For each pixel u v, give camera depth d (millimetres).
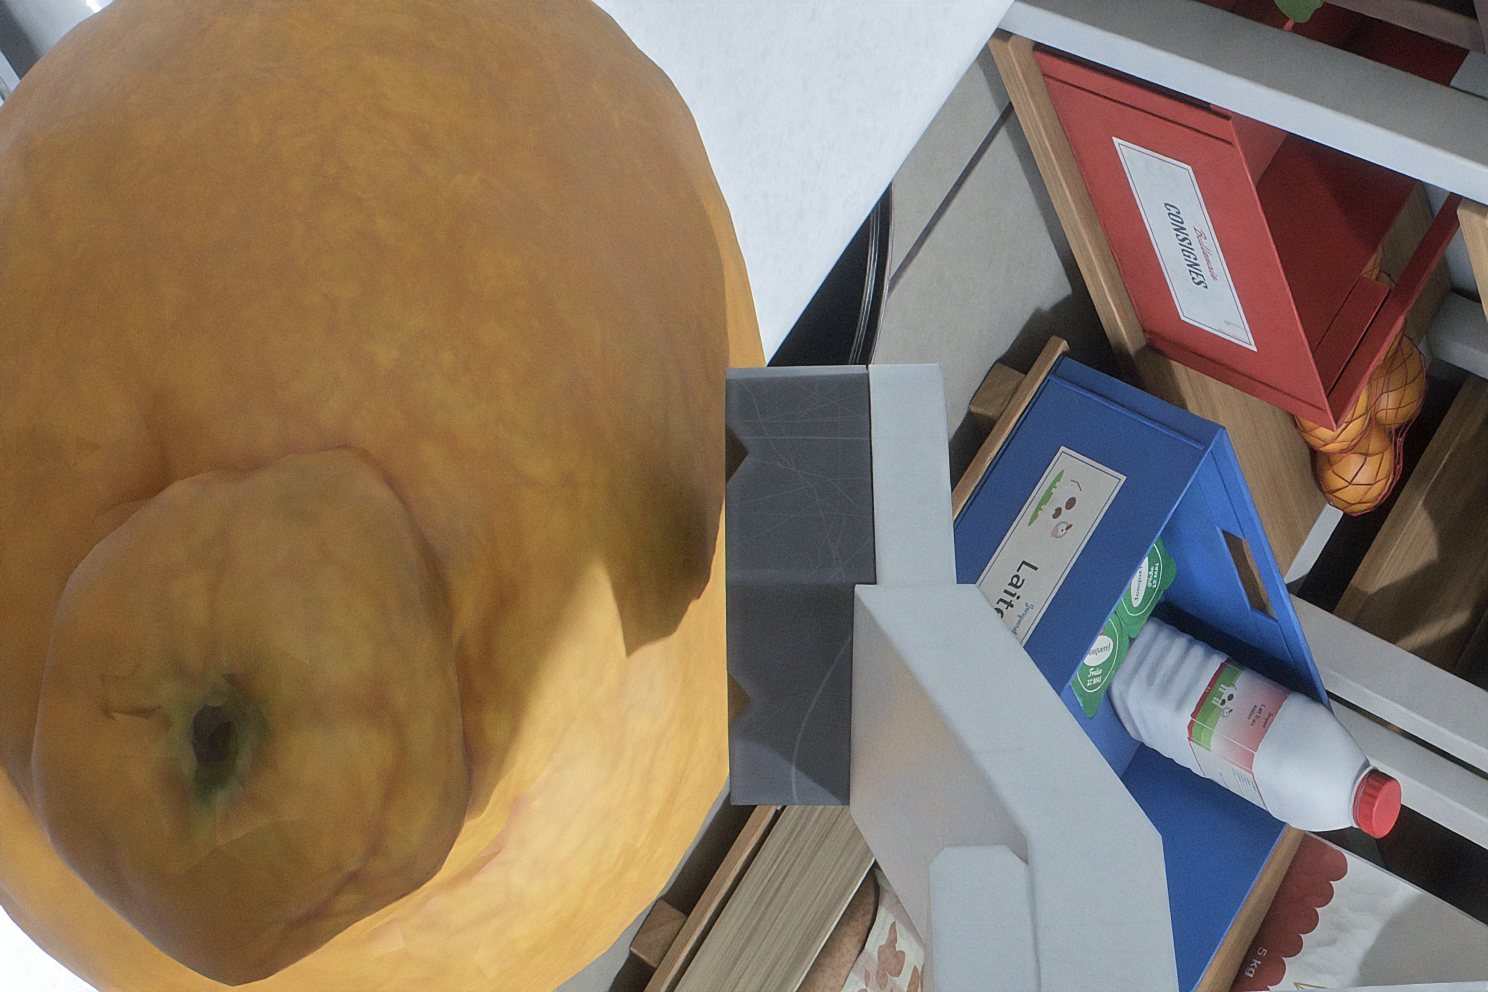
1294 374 1926
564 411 162
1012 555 1947
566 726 165
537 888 170
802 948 1833
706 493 175
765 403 162
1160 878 147
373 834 147
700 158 186
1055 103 1869
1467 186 1601
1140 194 1882
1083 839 147
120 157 156
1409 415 2260
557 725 164
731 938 1856
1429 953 2243
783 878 1868
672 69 625
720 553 177
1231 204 1812
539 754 163
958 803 153
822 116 672
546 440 160
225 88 159
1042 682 153
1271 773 2090
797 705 162
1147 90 1778
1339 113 1637
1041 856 146
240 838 143
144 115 158
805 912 1847
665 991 1854
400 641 147
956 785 153
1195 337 1983
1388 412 2253
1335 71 1656
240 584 142
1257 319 1903
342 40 162
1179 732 2143
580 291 165
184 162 155
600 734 168
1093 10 1756
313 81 160
